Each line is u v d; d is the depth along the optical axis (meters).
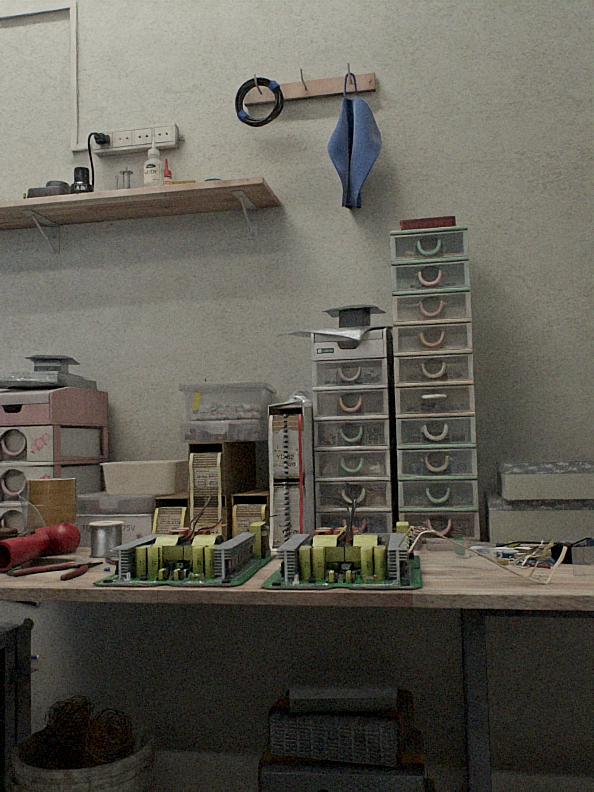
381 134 1.782
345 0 1.818
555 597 0.975
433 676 1.690
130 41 1.923
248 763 1.760
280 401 1.794
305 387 1.784
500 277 1.711
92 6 1.949
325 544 1.147
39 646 1.878
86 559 1.388
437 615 1.696
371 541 1.144
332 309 1.649
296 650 1.753
